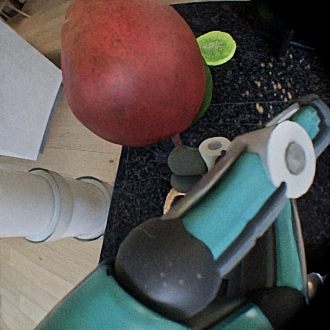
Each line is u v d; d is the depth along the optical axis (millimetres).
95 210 392
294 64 136
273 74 144
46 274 1079
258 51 153
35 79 1063
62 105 1327
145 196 169
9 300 1171
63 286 1014
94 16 89
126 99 94
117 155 1059
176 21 95
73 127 1232
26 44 935
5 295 1198
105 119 107
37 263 1124
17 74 939
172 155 58
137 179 175
